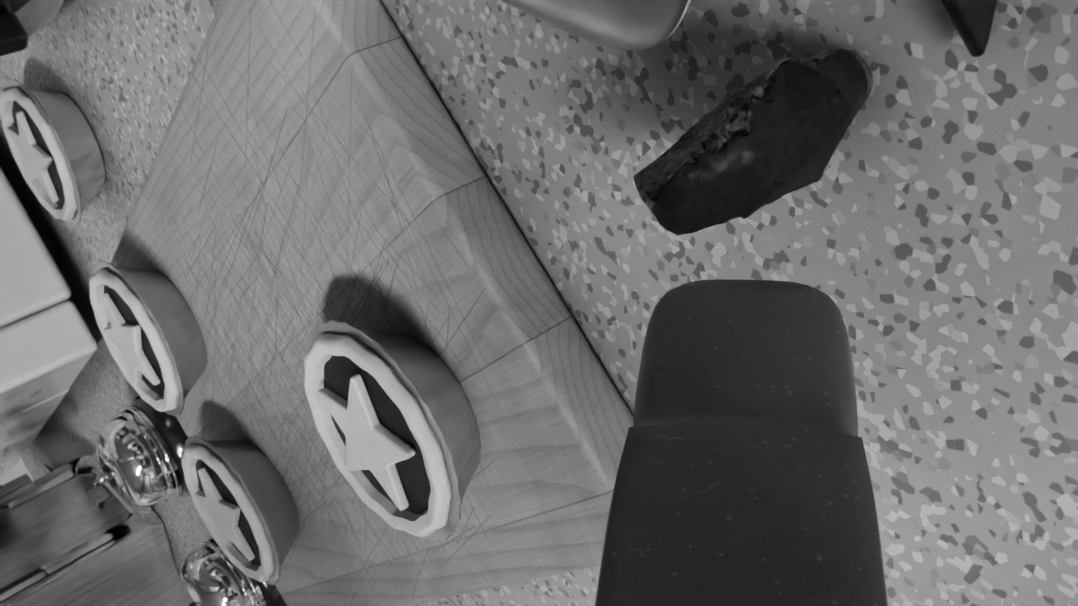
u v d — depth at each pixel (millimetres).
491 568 330
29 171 497
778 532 75
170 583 722
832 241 205
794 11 190
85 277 591
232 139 337
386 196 283
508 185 273
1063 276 174
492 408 289
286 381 389
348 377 300
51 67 488
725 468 81
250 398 425
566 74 240
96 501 700
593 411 268
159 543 700
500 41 252
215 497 436
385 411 291
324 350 299
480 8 252
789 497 78
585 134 244
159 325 412
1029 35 162
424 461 283
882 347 207
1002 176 174
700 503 78
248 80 313
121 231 513
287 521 433
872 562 73
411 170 269
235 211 359
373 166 282
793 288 102
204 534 635
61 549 672
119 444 548
